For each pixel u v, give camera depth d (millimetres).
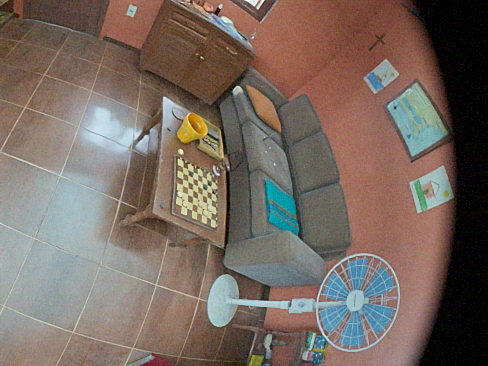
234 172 1140
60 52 1723
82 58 1698
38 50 1729
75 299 1023
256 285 940
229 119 1296
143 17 1398
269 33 713
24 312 1002
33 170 1289
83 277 1065
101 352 904
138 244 1122
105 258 1100
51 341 941
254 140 942
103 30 1738
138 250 1109
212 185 794
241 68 974
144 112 1477
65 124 1413
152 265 1073
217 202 762
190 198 771
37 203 1216
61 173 1283
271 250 616
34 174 1280
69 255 1110
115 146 1355
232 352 775
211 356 799
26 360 901
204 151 866
